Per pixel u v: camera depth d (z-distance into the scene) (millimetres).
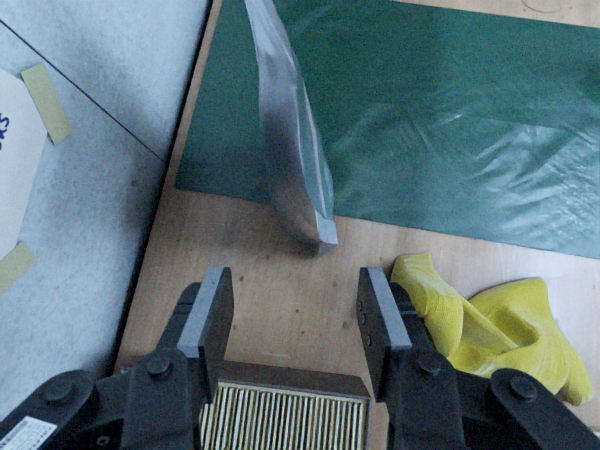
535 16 380
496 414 72
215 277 109
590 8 380
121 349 320
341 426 248
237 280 330
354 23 382
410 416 67
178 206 346
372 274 112
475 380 81
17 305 214
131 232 327
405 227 336
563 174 342
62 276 247
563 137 350
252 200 344
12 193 196
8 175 191
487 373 283
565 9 381
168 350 81
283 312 323
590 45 370
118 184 294
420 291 268
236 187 347
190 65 389
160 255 337
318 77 370
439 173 345
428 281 286
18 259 206
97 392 74
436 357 80
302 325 320
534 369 271
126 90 283
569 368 281
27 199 206
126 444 62
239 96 367
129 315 326
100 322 302
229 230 340
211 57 378
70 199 242
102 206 278
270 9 144
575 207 335
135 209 327
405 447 57
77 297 267
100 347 309
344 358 314
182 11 351
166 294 329
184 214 344
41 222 221
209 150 356
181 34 357
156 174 355
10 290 207
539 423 67
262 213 343
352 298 324
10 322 211
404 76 368
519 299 303
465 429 75
